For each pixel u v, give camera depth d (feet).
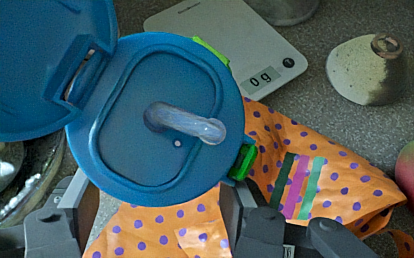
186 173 0.395
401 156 1.303
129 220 1.293
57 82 0.353
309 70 1.665
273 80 1.555
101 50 0.375
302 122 1.528
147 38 0.402
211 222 1.206
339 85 1.589
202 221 1.285
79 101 0.378
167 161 0.403
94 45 0.368
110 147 0.395
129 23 1.766
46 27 0.368
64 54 0.380
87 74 0.366
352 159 1.311
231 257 1.115
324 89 1.616
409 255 1.199
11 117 0.349
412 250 1.177
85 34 0.362
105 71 0.392
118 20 1.773
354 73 1.526
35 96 0.368
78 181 0.418
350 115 1.554
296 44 1.740
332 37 1.771
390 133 1.517
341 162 1.318
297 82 1.629
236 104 0.412
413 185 1.219
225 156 0.406
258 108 1.487
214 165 0.403
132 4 1.830
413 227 1.326
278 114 1.510
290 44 1.661
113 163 0.394
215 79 0.406
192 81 0.415
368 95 1.539
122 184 0.385
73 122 0.384
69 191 0.394
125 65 0.396
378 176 1.211
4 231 0.338
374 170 1.249
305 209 1.314
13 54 0.356
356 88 1.544
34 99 0.367
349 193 1.215
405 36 1.792
